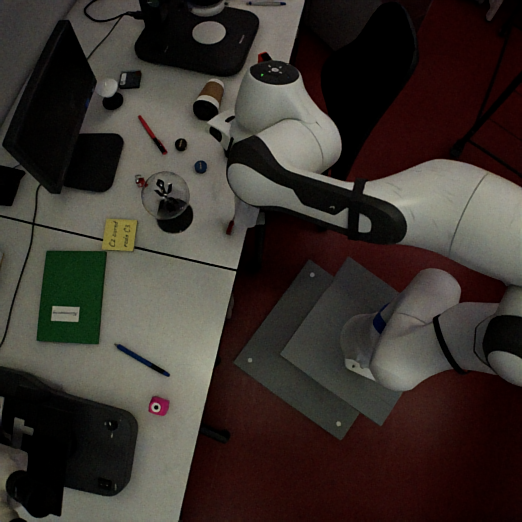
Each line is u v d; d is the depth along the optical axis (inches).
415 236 16.64
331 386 39.96
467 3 87.55
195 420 31.33
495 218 14.24
